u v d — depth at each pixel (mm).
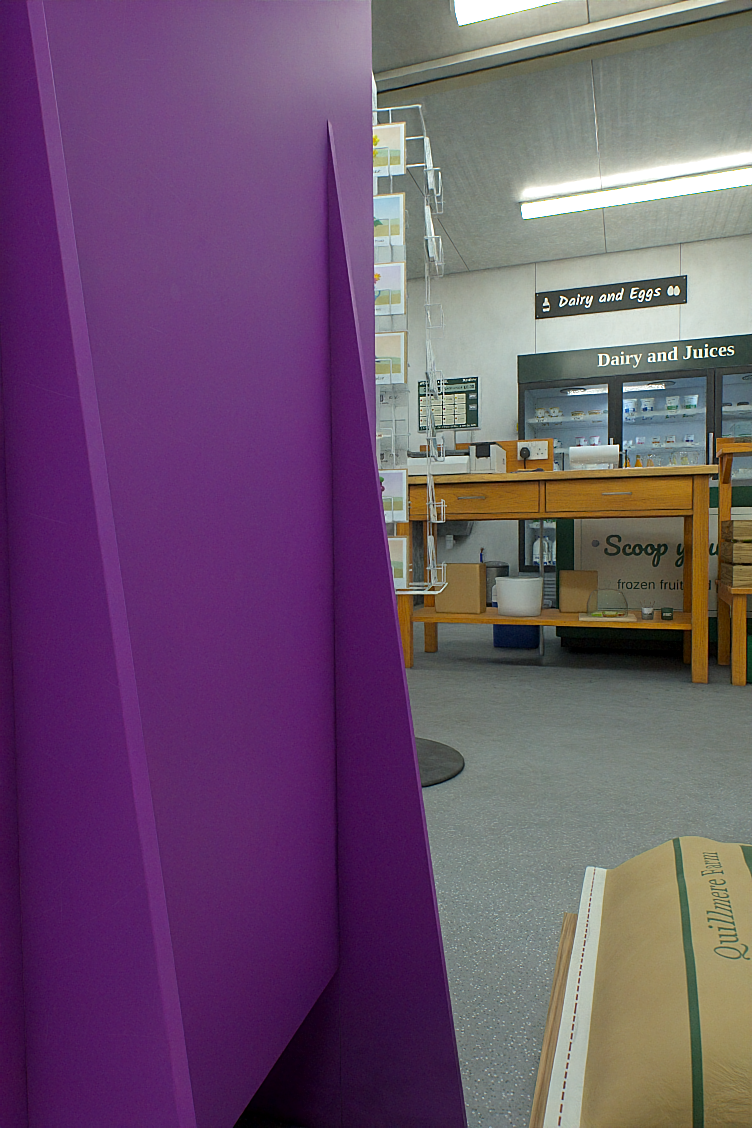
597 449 3568
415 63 3626
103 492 344
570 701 2763
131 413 444
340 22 763
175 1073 339
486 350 6506
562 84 3811
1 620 352
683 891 675
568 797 1766
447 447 3749
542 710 2629
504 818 1641
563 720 2486
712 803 1715
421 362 6708
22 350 347
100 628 340
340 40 763
